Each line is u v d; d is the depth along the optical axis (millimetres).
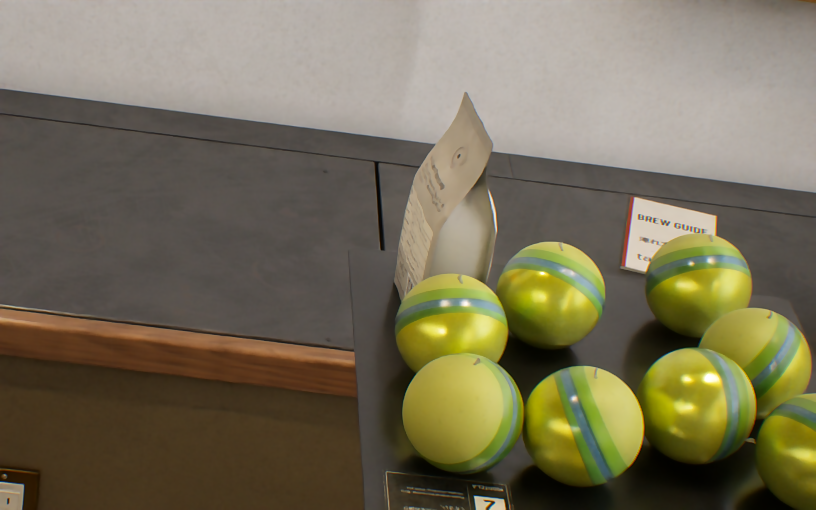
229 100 2102
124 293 1757
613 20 2038
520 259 1305
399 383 1266
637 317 1385
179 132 2062
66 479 1796
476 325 1227
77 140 2013
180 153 2019
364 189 2003
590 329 1303
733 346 1248
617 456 1151
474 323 1227
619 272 1919
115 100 2105
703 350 1210
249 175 1996
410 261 1325
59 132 2024
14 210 1865
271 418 1751
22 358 1722
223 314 1749
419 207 1316
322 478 1787
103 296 1748
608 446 1146
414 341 1237
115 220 1874
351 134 2114
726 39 2047
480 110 2100
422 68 2075
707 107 2091
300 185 1992
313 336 1736
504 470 1195
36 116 2050
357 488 1793
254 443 1767
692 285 1325
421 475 1178
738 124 2102
